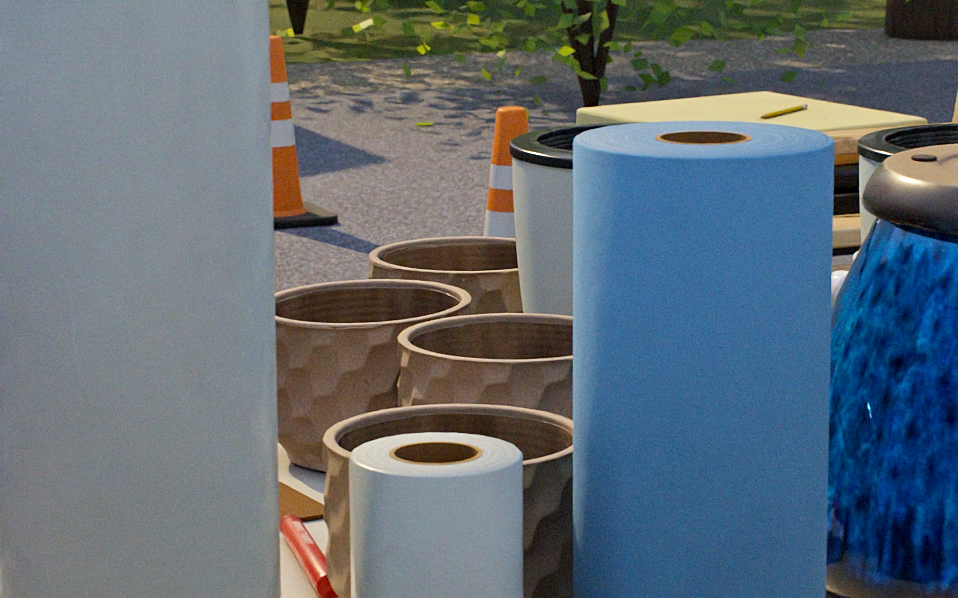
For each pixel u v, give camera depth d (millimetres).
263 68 1230
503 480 1293
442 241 2003
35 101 1191
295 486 1738
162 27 1181
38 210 1200
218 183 1208
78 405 1211
